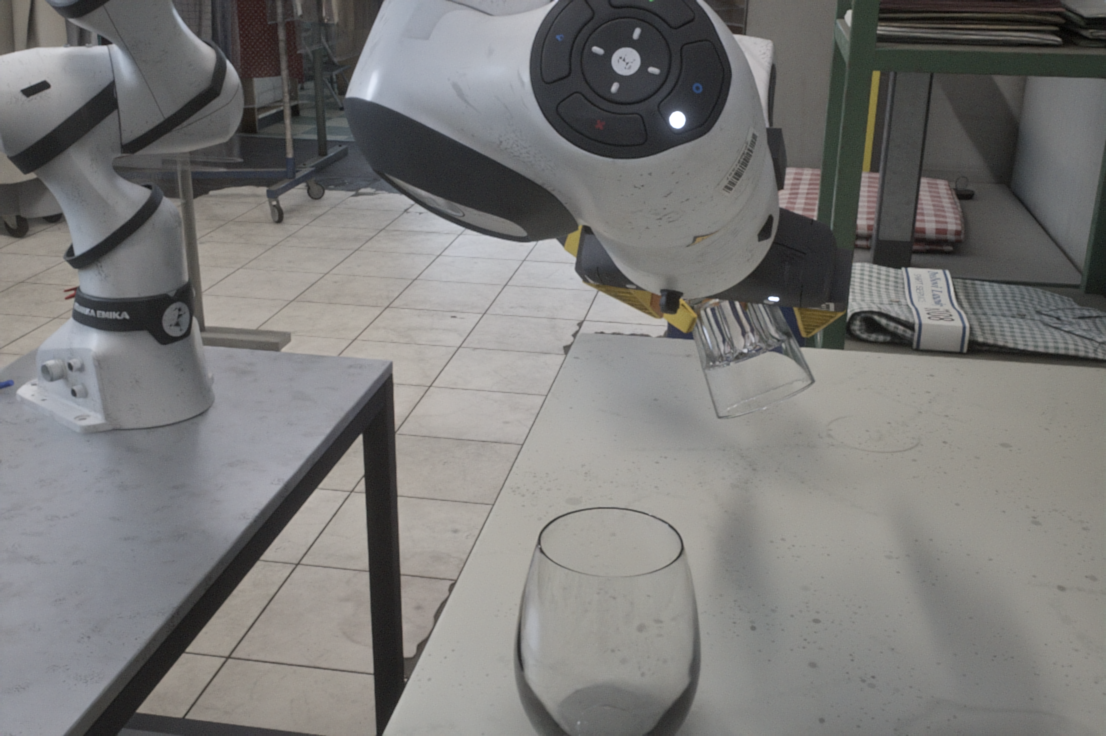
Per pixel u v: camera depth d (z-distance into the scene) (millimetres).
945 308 1355
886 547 789
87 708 839
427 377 3406
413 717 616
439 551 2484
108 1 1106
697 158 435
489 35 457
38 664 886
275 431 1285
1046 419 995
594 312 3980
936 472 897
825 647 680
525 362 3530
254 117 6987
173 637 962
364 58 501
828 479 883
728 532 805
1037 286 1529
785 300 642
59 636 920
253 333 3332
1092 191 1600
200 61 1210
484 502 2692
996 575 758
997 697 639
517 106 442
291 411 1337
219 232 4883
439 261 4530
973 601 728
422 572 2404
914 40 1176
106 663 889
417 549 2490
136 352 1271
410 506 2669
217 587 1038
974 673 659
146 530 1078
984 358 1276
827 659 669
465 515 2633
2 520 1092
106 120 1187
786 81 2134
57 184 1206
